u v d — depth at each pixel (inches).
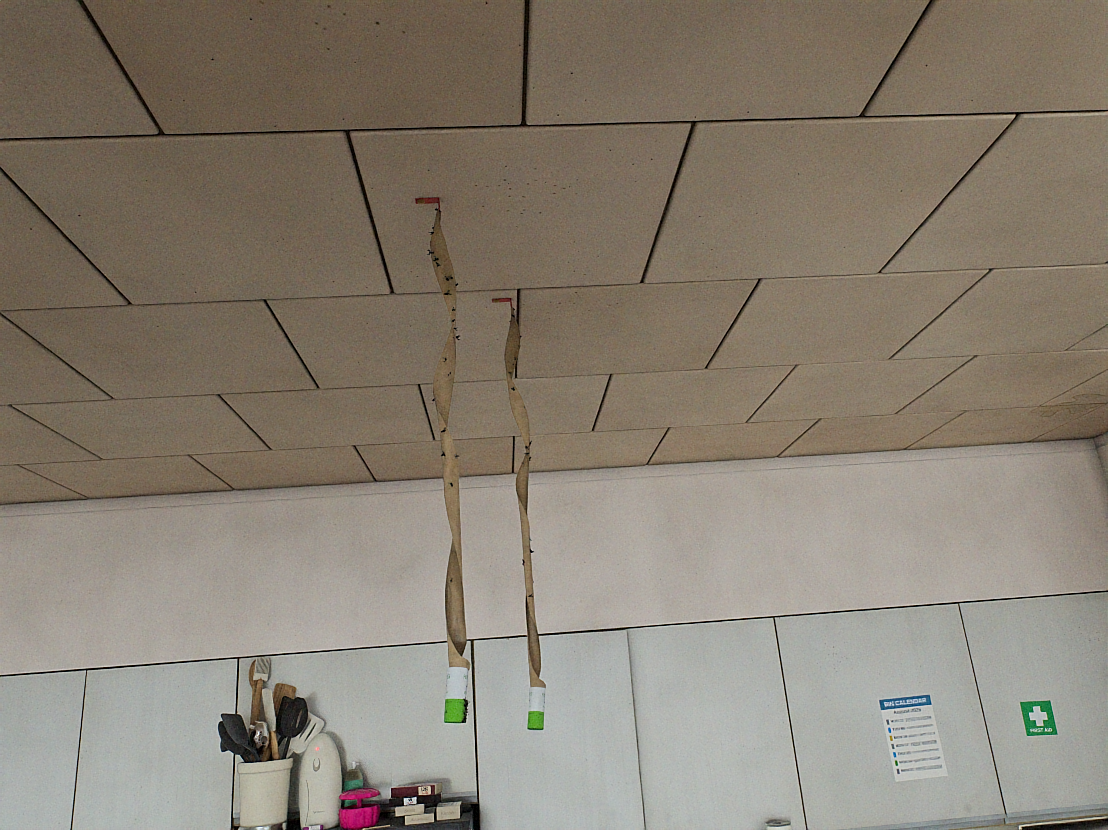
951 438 95.79
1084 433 98.56
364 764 84.80
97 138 35.69
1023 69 35.92
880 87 36.50
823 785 86.78
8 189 38.36
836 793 86.60
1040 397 83.02
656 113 36.80
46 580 88.71
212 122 35.13
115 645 87.03
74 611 87.87
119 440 73.53
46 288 47.22
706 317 58.20
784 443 92.25
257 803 77.82
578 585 91.91
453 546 36.74
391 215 42.86
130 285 47.63
